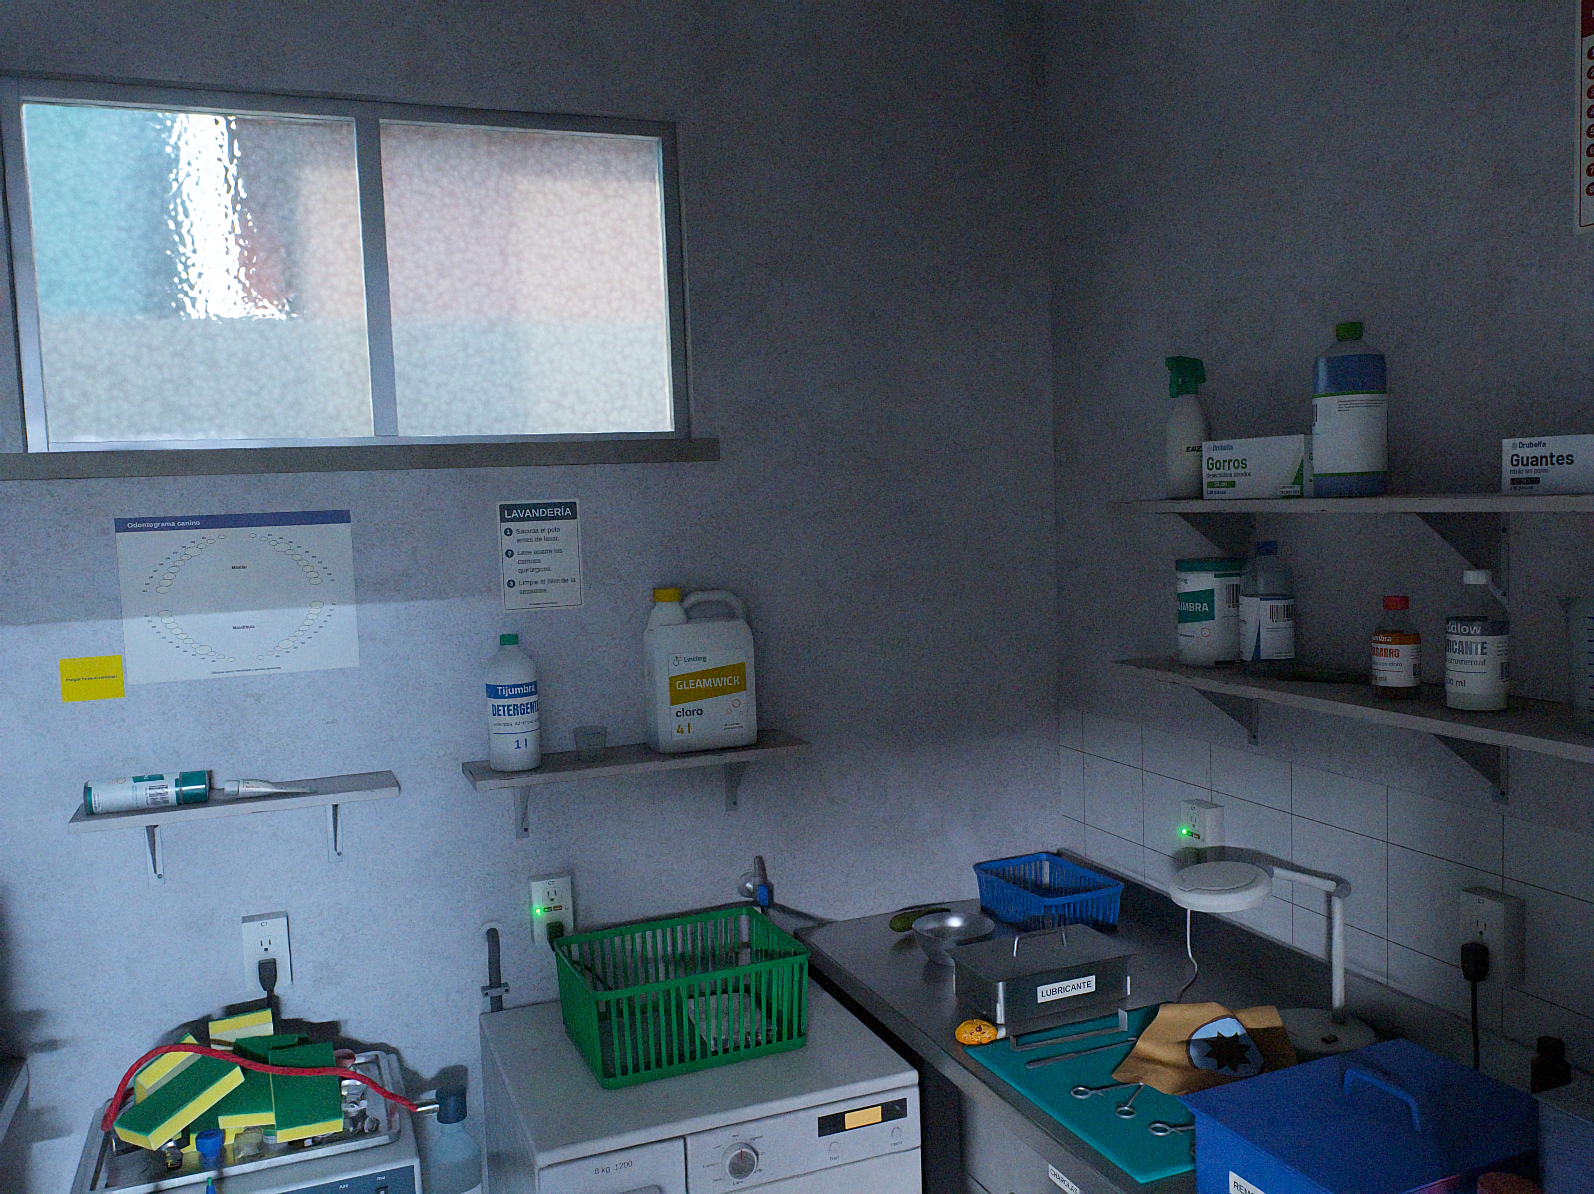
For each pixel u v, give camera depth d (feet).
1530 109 5.498
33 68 6.683
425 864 7.638
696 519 8.112
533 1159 6.065
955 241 8.646
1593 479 4.734
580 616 7.884
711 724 7.711
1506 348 5.677
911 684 8.725
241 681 7.216
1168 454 7.062
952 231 8.634
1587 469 4.752
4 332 6.707
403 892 7.602
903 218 8.500
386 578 7.463
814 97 8.227
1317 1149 4.618
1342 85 6.433
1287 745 7.083
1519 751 5.746
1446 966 6.178
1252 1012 6.356
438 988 7.709
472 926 7.760
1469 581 5.403
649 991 6.658
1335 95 6.478
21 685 6.830
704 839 8.258
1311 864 6.960
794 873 8.498
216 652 7.155
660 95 7.870
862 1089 6.623
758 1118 6.449
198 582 7.101
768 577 8.309
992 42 8.657
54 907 6.948
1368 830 6.574
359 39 7.238
